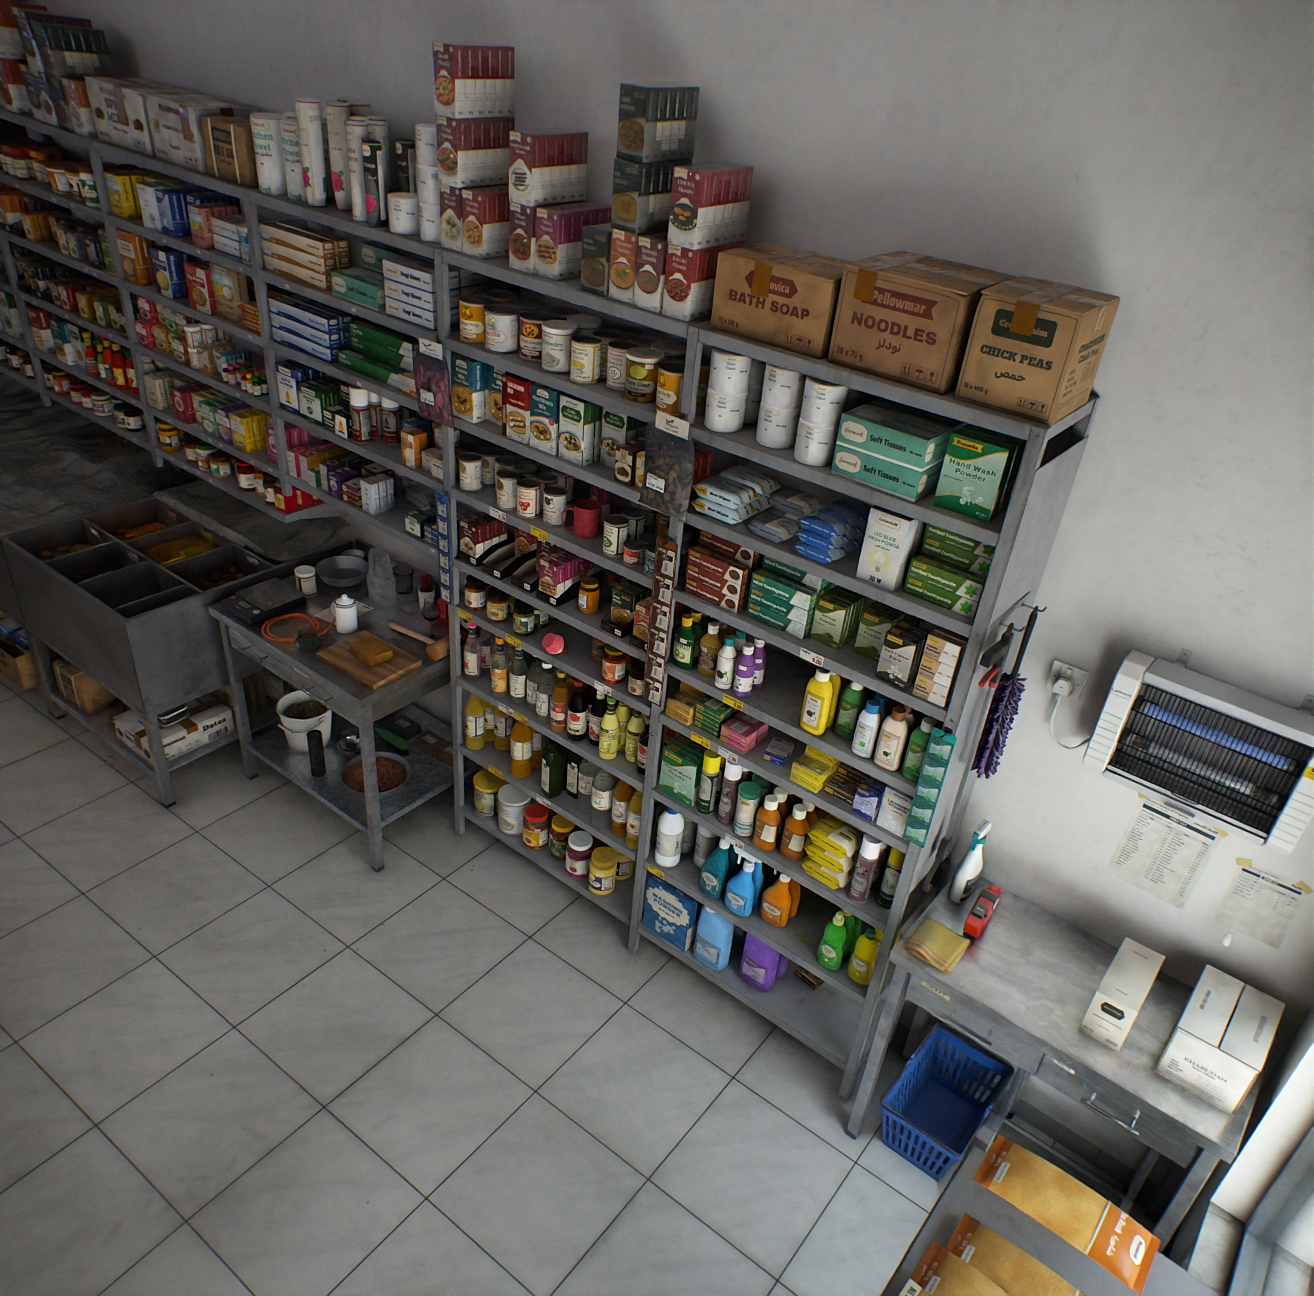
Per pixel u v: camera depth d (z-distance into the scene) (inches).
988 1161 65.55
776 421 102.73
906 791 108.99
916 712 109.32
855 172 99.84
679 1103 132.19
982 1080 133.49
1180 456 91.95
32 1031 133.61
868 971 125.21
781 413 102.22
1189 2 79.91
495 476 134.98
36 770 173.97
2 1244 113.17
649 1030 140.84
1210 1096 99.42
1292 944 103.18
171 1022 136.12
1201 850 105.04
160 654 156.50
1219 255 84.47
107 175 157.19
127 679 157.80
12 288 189.43
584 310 126.68
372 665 146.88
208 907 152.54
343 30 133.19
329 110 125.65
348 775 164.34
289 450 156.67
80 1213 115.79
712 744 124.32
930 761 104.32
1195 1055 98.64
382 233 124.91
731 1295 113.62
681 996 145.94
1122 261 88.83
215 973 143.01
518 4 115.74
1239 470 89.55
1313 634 91.04
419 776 168.39
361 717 144.91
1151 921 111.70
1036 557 98.89
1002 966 111.61
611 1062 136.28
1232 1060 96.49
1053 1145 131.85
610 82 112.39
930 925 115.06
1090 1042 104.37
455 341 124.45
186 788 173.24
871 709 108.28
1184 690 95.30
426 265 126.82
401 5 125.89
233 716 180.68
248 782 175.67
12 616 178.10
